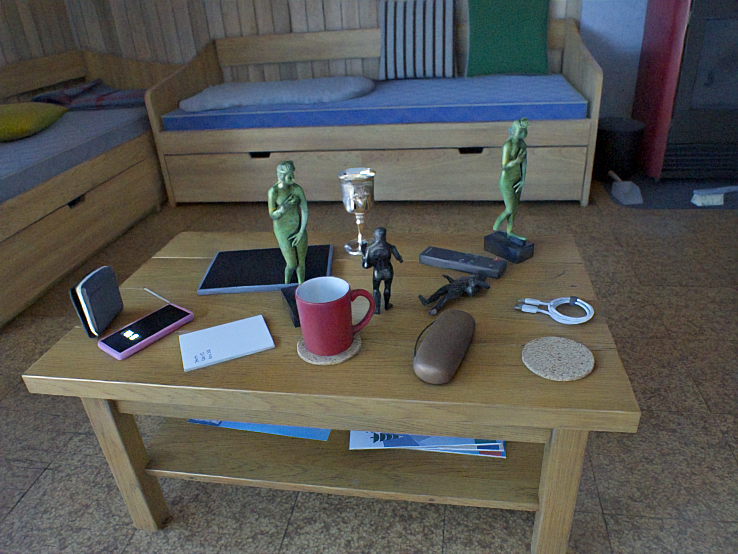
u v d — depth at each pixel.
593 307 0.892
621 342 1.490
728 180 2.530
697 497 1.035
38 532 1.063
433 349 0.755
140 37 3.151
